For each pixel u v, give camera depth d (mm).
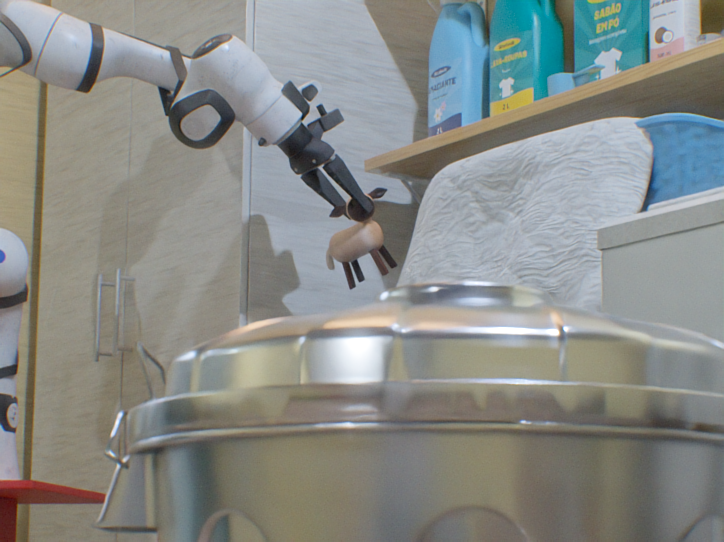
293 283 3214
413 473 1295
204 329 3240
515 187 2384
